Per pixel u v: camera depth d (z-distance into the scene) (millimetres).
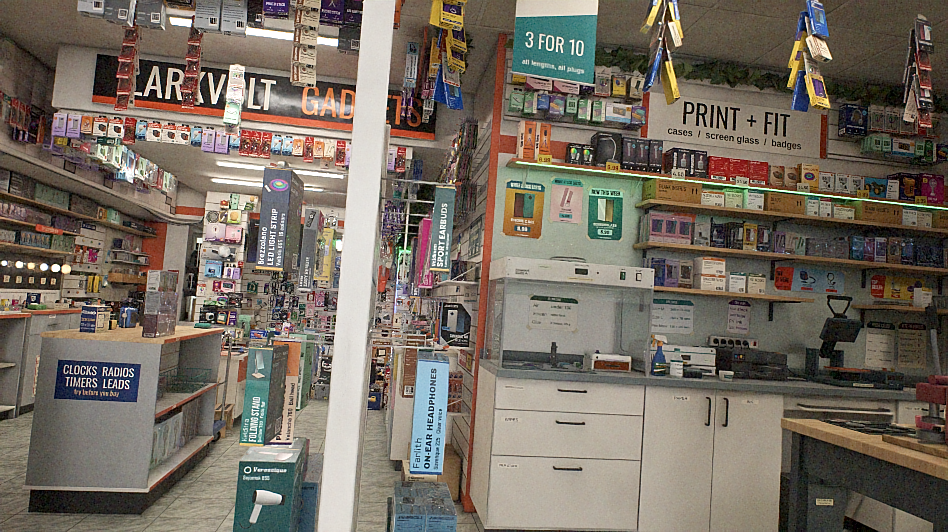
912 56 3035
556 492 3217
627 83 3953
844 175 4045
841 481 2056
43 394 3238
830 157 4192
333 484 966
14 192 5600
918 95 2972
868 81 4225
